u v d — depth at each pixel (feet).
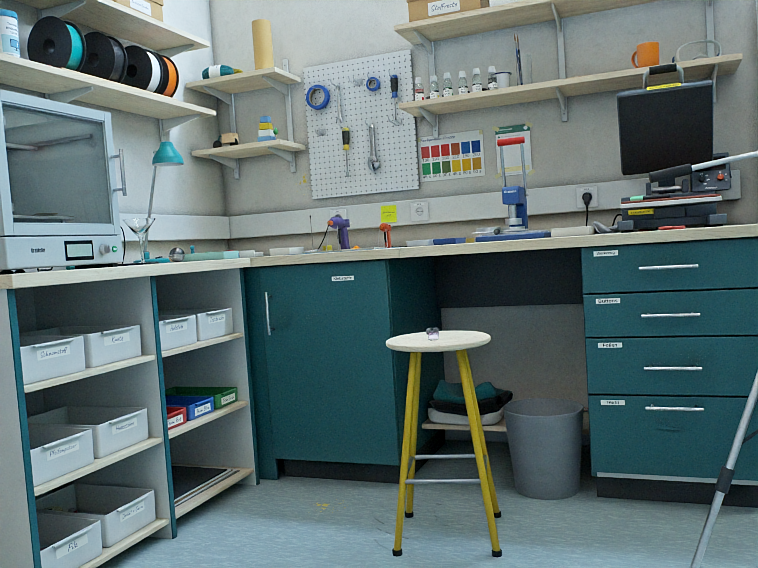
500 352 10.220
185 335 7.992
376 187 10.638
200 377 9.290
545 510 7.625
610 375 7.533
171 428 7.764
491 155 10.037
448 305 10.138
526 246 7.680
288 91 11.089
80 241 6.526
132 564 6.952
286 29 11.065
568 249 9.457
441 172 10.317
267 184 11.413
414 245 8.244
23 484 5.827
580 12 9.287
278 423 9.107
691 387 7.246
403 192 10.569
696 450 7.277
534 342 10.026
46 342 6.752
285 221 11.124
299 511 8.080
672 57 9.076
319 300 8.745
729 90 8.867
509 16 9.257
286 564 6.723
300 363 8.916
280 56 11.142
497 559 6.532
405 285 8.971
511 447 8.158
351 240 10.946
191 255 8.815
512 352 10.155
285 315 8.940
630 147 8.464
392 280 8.535
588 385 7.626
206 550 7.169
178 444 9.511
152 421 7.487
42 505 7.447
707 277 7.108
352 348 8.631
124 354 7.130
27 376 5.982
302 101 11.064
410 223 10.361
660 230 7.644
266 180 11.414
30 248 6.008
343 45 10.734
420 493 8.403
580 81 8.701
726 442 7.166
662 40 9.103
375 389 8.561
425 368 9.602
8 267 5.799
